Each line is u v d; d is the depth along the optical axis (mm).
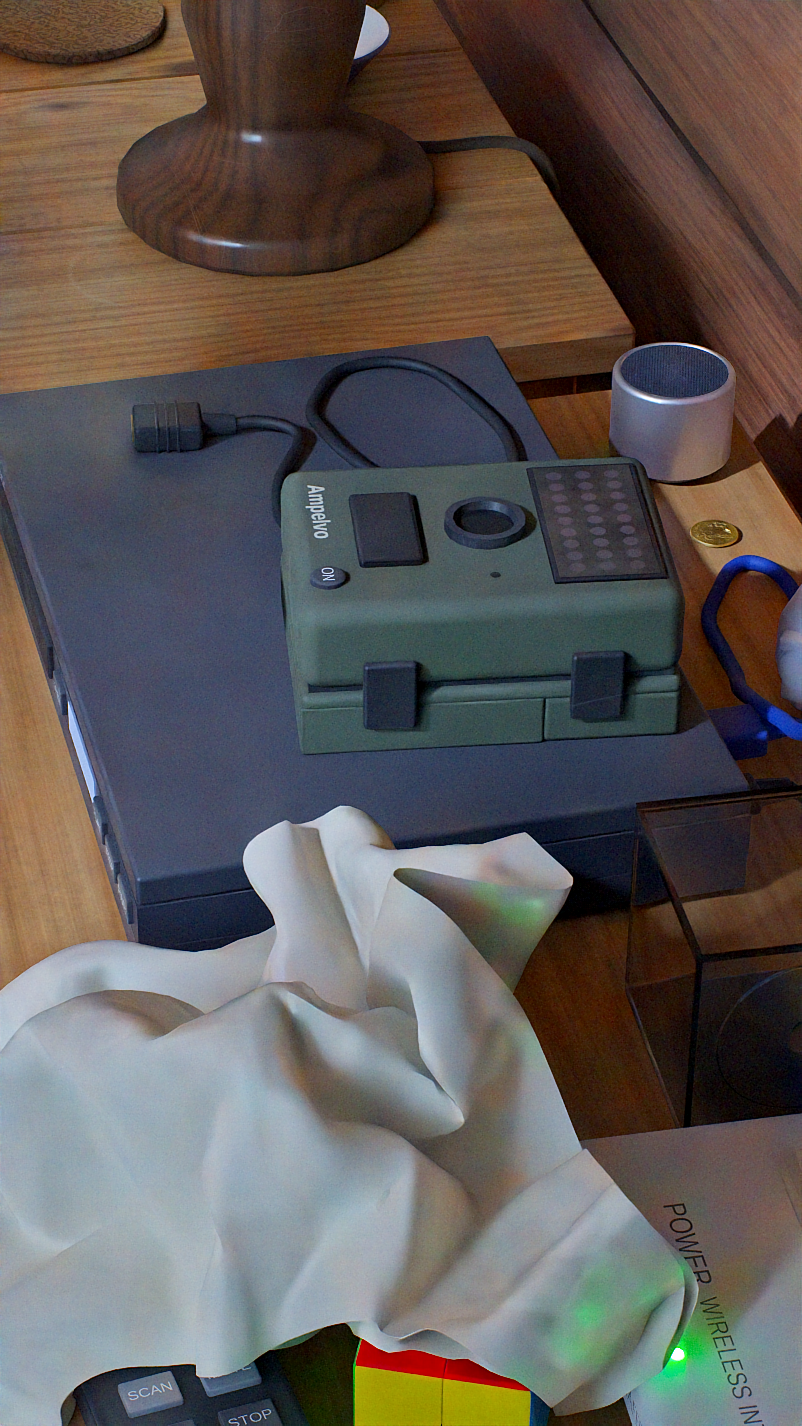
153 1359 965
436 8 1781
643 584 1143
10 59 1725
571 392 1539
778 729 1213
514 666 1147
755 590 1334
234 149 1546
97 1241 975
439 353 1387
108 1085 942
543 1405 957
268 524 1280
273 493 1290
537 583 1143
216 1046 928
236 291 1528
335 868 1057
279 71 1517
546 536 1165
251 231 1530
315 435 1333
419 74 1716
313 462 1317
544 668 1149
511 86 1862
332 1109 953
